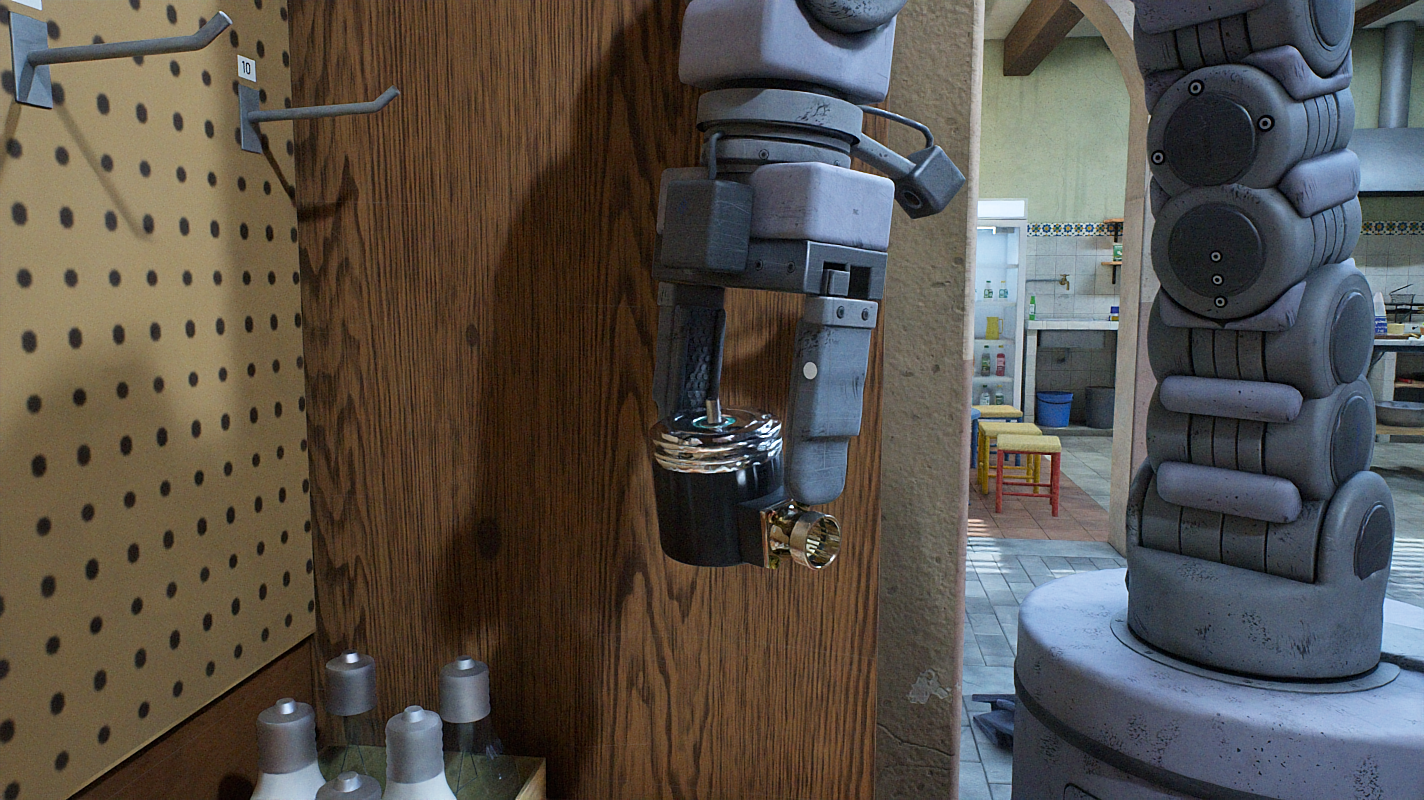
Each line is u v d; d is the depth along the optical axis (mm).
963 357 1225
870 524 577
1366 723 587
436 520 612
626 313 581
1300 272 618
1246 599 646
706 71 409
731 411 449
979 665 3088
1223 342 656
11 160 390
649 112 566
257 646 562
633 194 573
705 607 596
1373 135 7177
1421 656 671
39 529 407
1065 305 7868
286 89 582
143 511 468
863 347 405
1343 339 626
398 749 475
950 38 1183
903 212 1213
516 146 579
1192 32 622
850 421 406
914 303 1224
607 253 579
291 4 587
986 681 2963
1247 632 646
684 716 605
